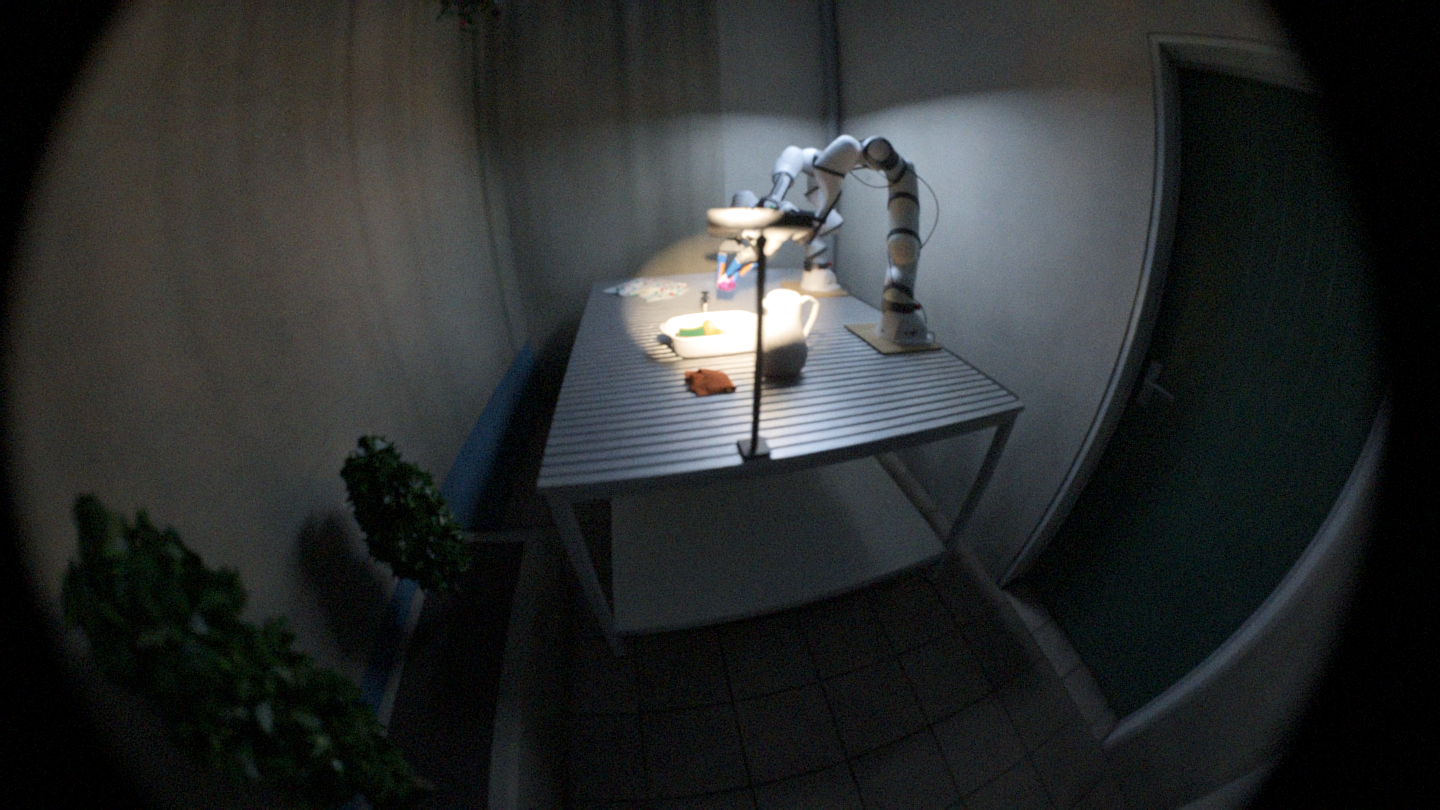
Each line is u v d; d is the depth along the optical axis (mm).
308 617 467
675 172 2157
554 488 721
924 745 738
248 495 399
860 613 1234
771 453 774
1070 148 688
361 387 826
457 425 1404
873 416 885
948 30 954
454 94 1235
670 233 2339
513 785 478
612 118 1941
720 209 2305
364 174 771
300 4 279
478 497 1496
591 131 1961
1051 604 1002
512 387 2112
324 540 593
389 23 648
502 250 2036
